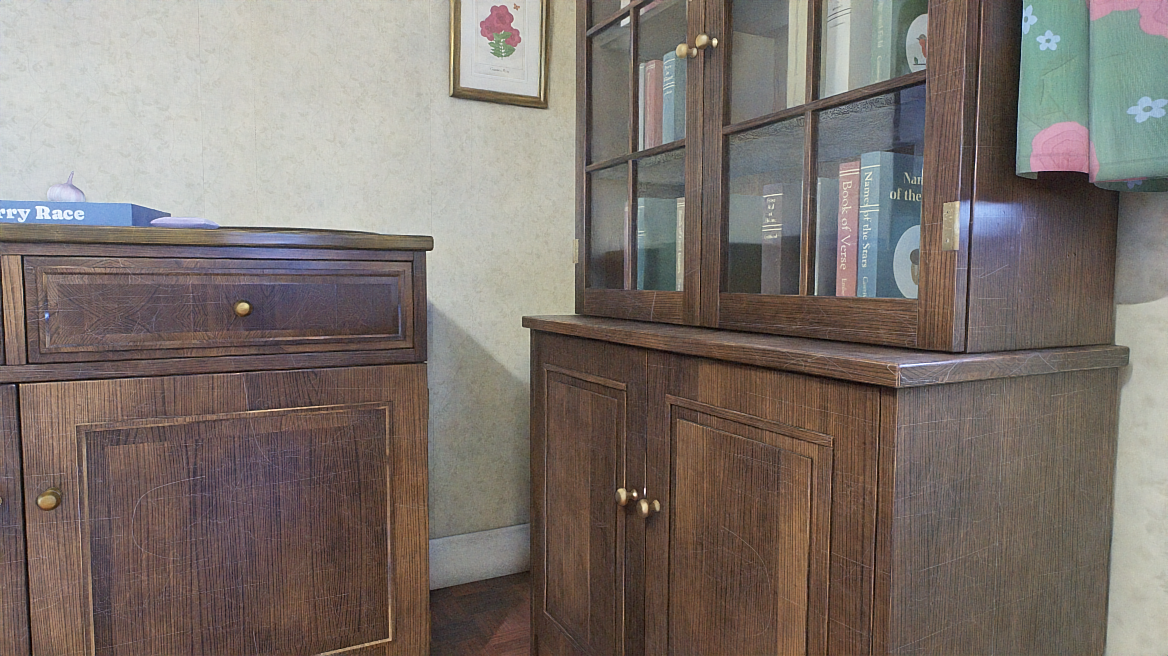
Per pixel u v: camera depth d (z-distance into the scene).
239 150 1.672
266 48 1.685
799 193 1.087
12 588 1.060
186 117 1.618
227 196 1.667
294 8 1.707
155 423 1.128
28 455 1.059
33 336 1.052
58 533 1.082
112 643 1.120
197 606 1.172
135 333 1.108
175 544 1.151
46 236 1.042
